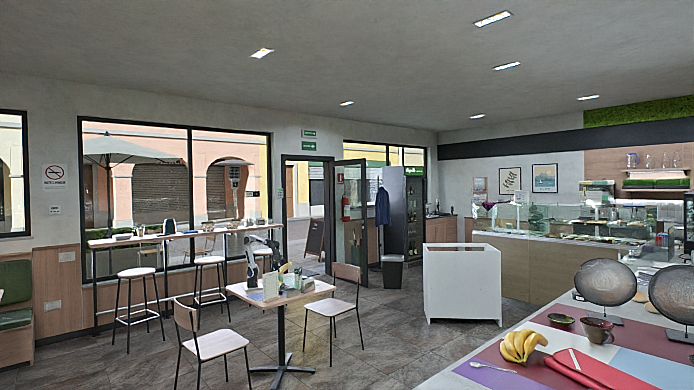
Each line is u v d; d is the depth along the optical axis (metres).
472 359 1.229
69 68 3.370
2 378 3.003
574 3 2.302
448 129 7.749
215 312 4.478
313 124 5.849
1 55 3.013
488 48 3.056
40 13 2.305
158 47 2.902
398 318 4.170
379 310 4.443
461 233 7.745
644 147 5.315
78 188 3.807
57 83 3.693
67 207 3.746
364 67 3.498
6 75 3.441
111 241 3.772
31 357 3.197
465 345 3.452
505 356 1.216
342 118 6.211
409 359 3.199
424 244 4.384
